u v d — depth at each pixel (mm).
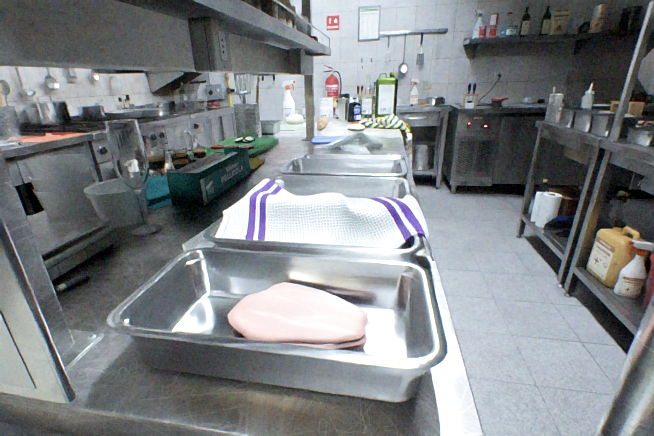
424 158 3797
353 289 435
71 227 592
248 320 361
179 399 322
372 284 427
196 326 416
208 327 414
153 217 765
